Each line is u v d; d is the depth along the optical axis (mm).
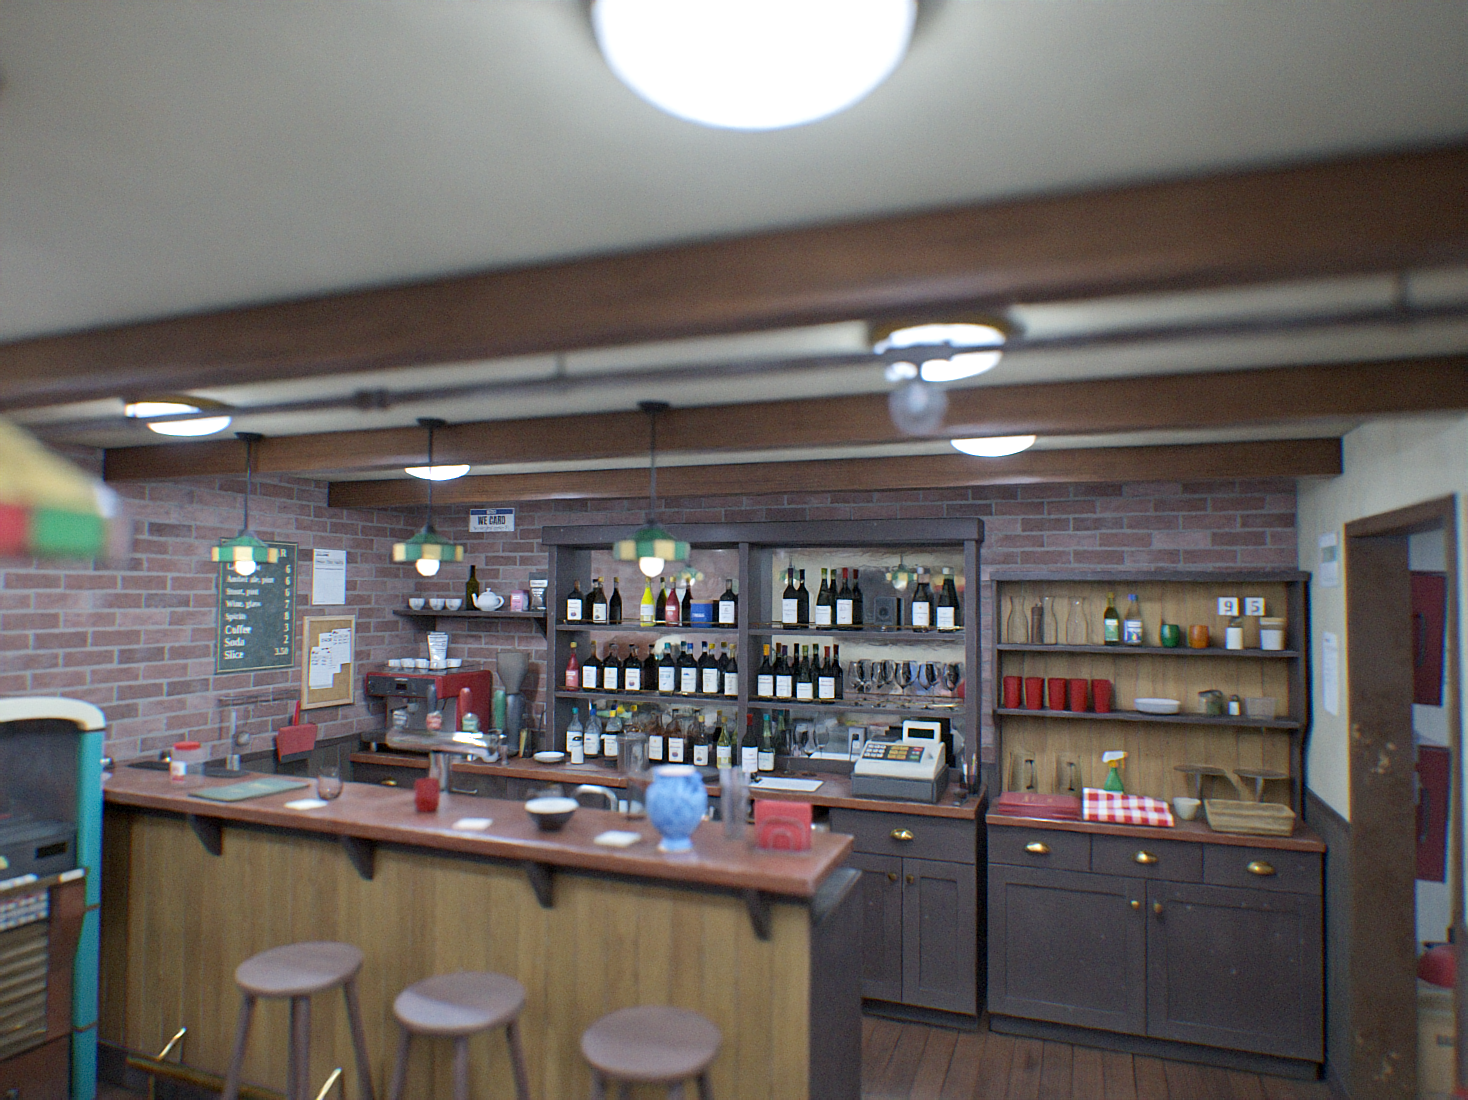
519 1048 2379
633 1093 2576
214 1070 3139
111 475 3664
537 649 5172
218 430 3250
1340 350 2070
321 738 4744
